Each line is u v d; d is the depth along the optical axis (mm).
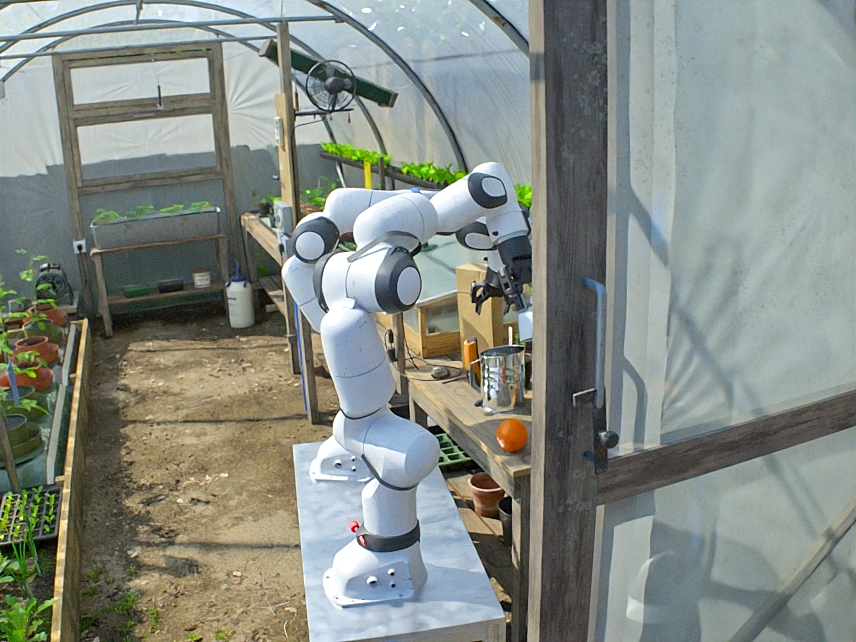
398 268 1386
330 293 1448
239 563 2738
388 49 3485
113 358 4908
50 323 4328
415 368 2463
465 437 2074
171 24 3139
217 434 3783
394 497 1534
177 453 3596
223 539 2884
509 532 2316
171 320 5687
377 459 1501
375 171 4682
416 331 2574
